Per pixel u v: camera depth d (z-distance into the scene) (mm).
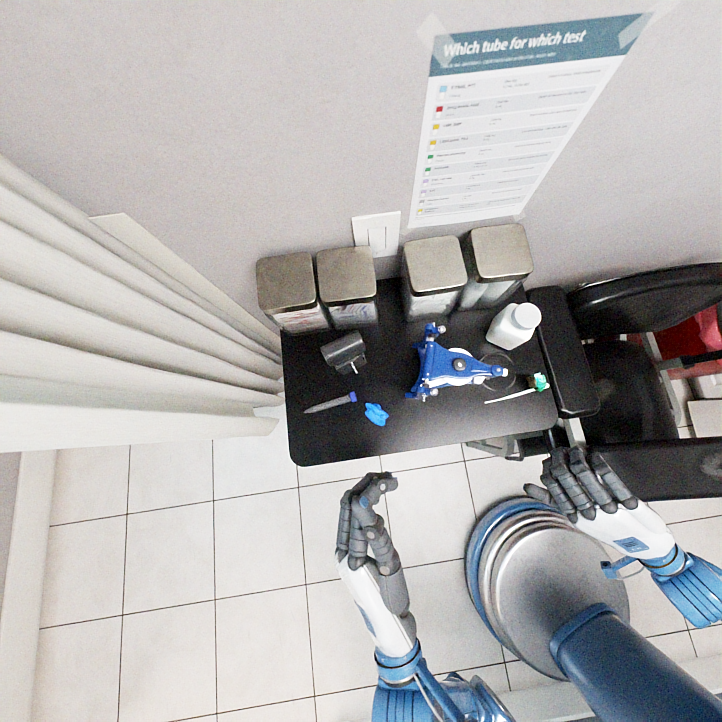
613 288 686
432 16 258
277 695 1277
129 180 368
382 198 462
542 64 308
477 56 292
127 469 1489
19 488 1341
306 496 1456
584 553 1144
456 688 483
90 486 1472
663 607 1341
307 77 289
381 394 659
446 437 638
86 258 437
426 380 531
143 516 1440
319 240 541
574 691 1233
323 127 339
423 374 532
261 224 478
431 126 357
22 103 275
